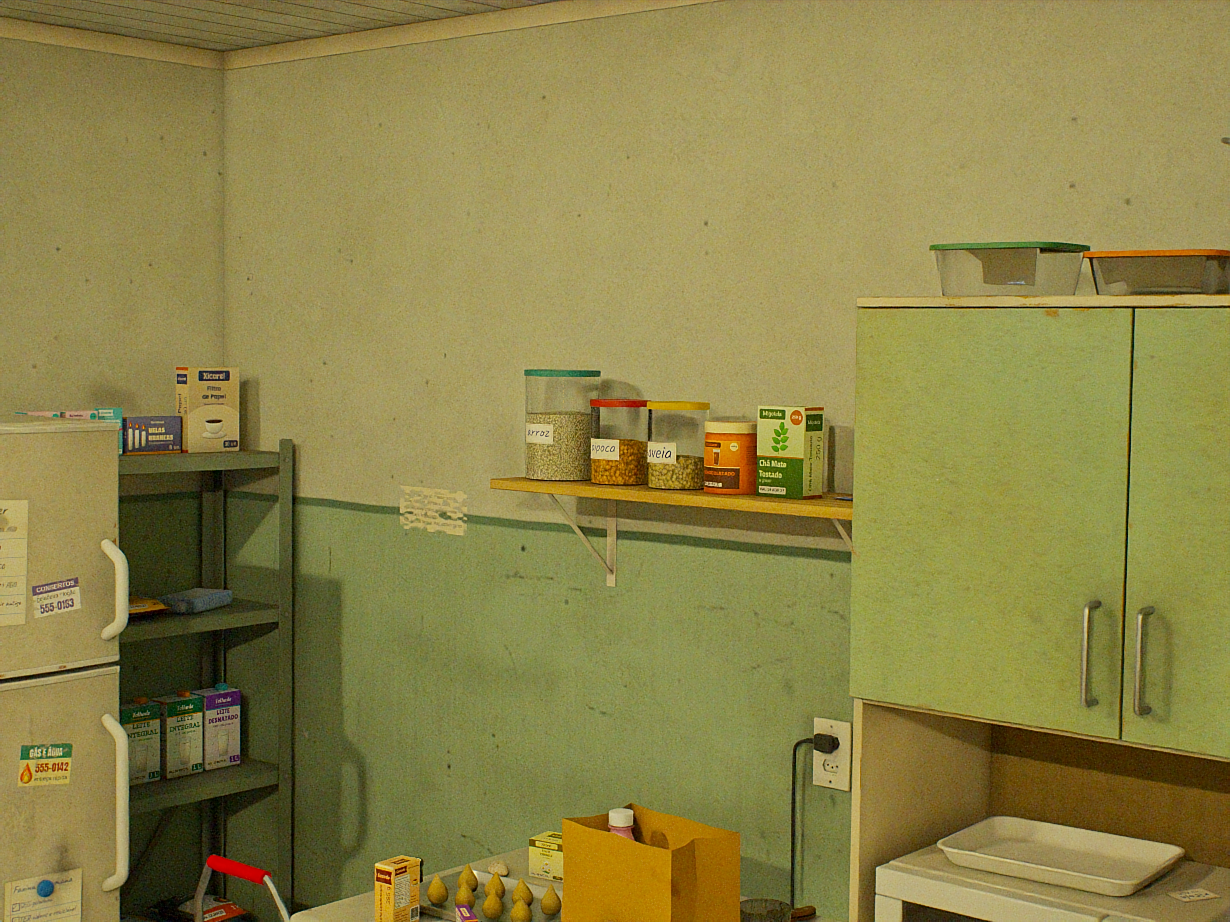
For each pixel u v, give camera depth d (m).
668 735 3.386
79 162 3.898
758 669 3.245
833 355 3.116
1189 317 2.278
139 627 3.732
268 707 4.151
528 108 3.557
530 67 3.550
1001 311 2.448
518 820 3.647
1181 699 2.303
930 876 2.593
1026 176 2.868
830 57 3.098
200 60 4.115
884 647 2.588
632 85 3.384
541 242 3.548
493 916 2.994
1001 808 2.922
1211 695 2.277
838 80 3.089
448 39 3.694
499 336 3.631
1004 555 2.458
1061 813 2.854
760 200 3.204
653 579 3.395
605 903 2.747
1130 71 2.749
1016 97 2.874
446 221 3.717
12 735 3.072
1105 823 2.806
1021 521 2.440
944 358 2.507
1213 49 2.664
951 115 2.951
